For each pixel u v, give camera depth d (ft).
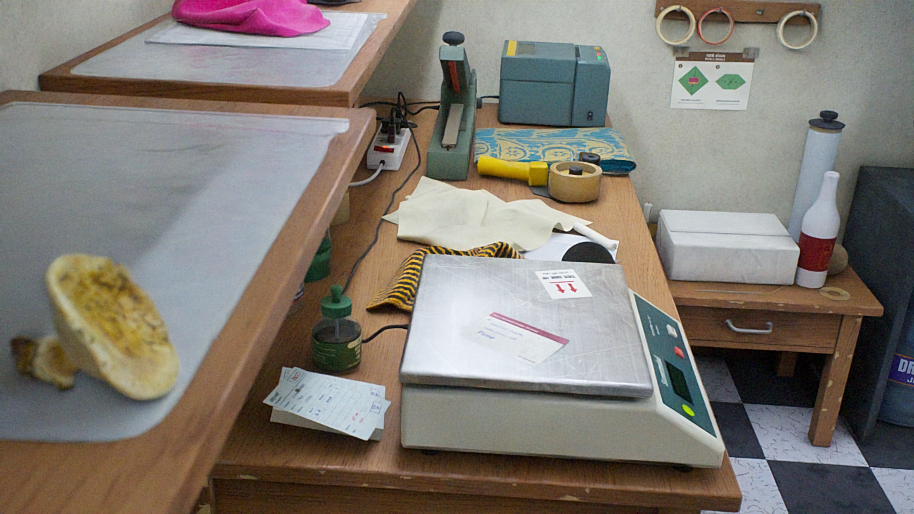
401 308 4.130
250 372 1.255
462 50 5.539
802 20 7.493
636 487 3.063
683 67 7.748
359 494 3.294
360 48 3.064
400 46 7.820
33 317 1.310
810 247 7.095
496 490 3.095
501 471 3.112
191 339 1.268
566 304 3.440
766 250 7.121
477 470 3.112
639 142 8.051
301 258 1.549
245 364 1.227
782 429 7.845
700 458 3.061
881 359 7.374
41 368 1.118
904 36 7.549
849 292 7.189
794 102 7.825
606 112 7.374
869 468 7.398
